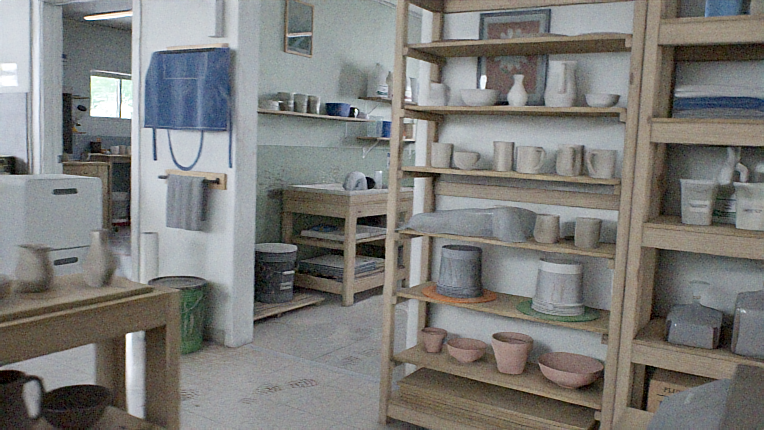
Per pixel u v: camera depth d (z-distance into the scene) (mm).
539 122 2618
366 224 5925
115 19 7310
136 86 3888
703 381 2105
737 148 2144
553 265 2357
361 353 3621
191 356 3441
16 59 4584
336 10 5251
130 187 8312
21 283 1358
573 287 2353
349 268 4625
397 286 5381
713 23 1908
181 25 3667
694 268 2351
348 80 5481
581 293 2385
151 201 3906
